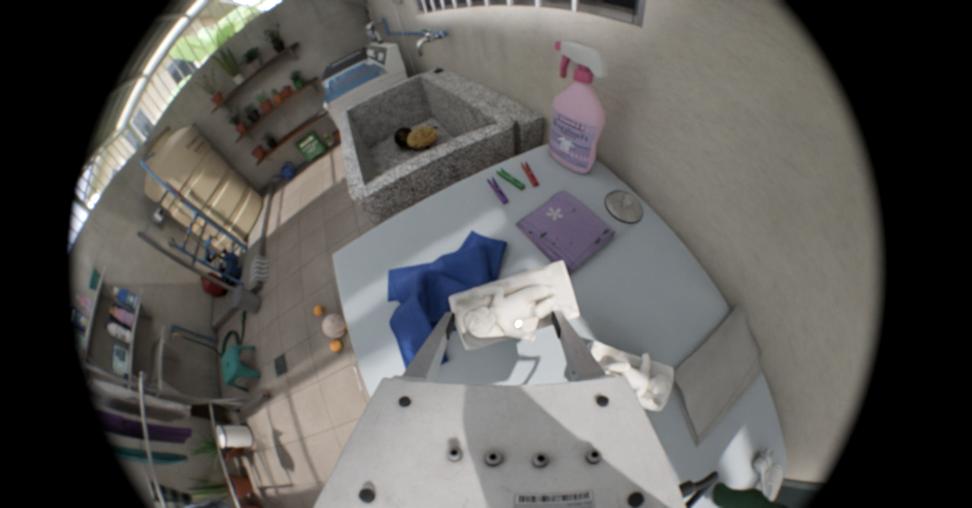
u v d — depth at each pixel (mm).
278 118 1642
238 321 1376
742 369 204
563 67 284
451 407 95
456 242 397
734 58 86
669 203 346
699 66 143
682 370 236
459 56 693
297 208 1831
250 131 1513
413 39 922
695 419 201
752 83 86
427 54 916
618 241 354
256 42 830
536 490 55
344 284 395
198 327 1136
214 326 1324
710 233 281
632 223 365
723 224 247
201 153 971
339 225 1592
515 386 105
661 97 237
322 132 2115
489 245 381
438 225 419
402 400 97
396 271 388
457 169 568
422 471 64
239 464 793
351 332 351
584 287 330
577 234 357
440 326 197
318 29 1137
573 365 143
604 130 400
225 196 1357
